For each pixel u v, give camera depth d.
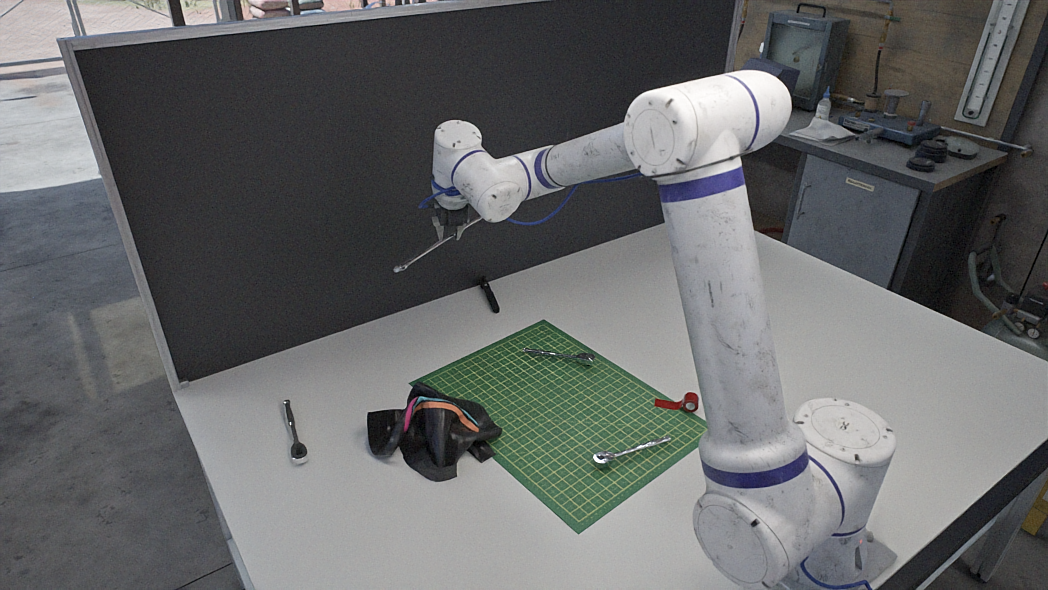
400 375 1.740
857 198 2.803
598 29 1.966
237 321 1.718
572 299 2.055
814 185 2.946
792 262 2.257
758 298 0.965
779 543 0.982
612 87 2.090
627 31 2.029
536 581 1.233
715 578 1.240
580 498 1.395
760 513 0.994
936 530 1.333
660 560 1.272
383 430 1.547
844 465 1.082
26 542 2.195
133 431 2.634
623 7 1.983
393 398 1.663
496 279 2.155
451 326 1.929
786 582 1.213
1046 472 1.827
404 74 1.688
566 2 1.865
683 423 1.587
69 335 3.180
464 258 2.047
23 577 2.086
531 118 1.966
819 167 2.902
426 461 1.440
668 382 1.719
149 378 2.911
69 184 4.726
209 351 1.709
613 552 1.287
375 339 1.874
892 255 2.753
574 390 1.688
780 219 3.847
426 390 1.538
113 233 4.084
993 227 2.963
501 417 1.603
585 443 1.530
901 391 1.693
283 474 1.451
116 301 3.435
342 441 1.536
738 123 0.928
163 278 1.568
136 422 2.678
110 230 4.118
